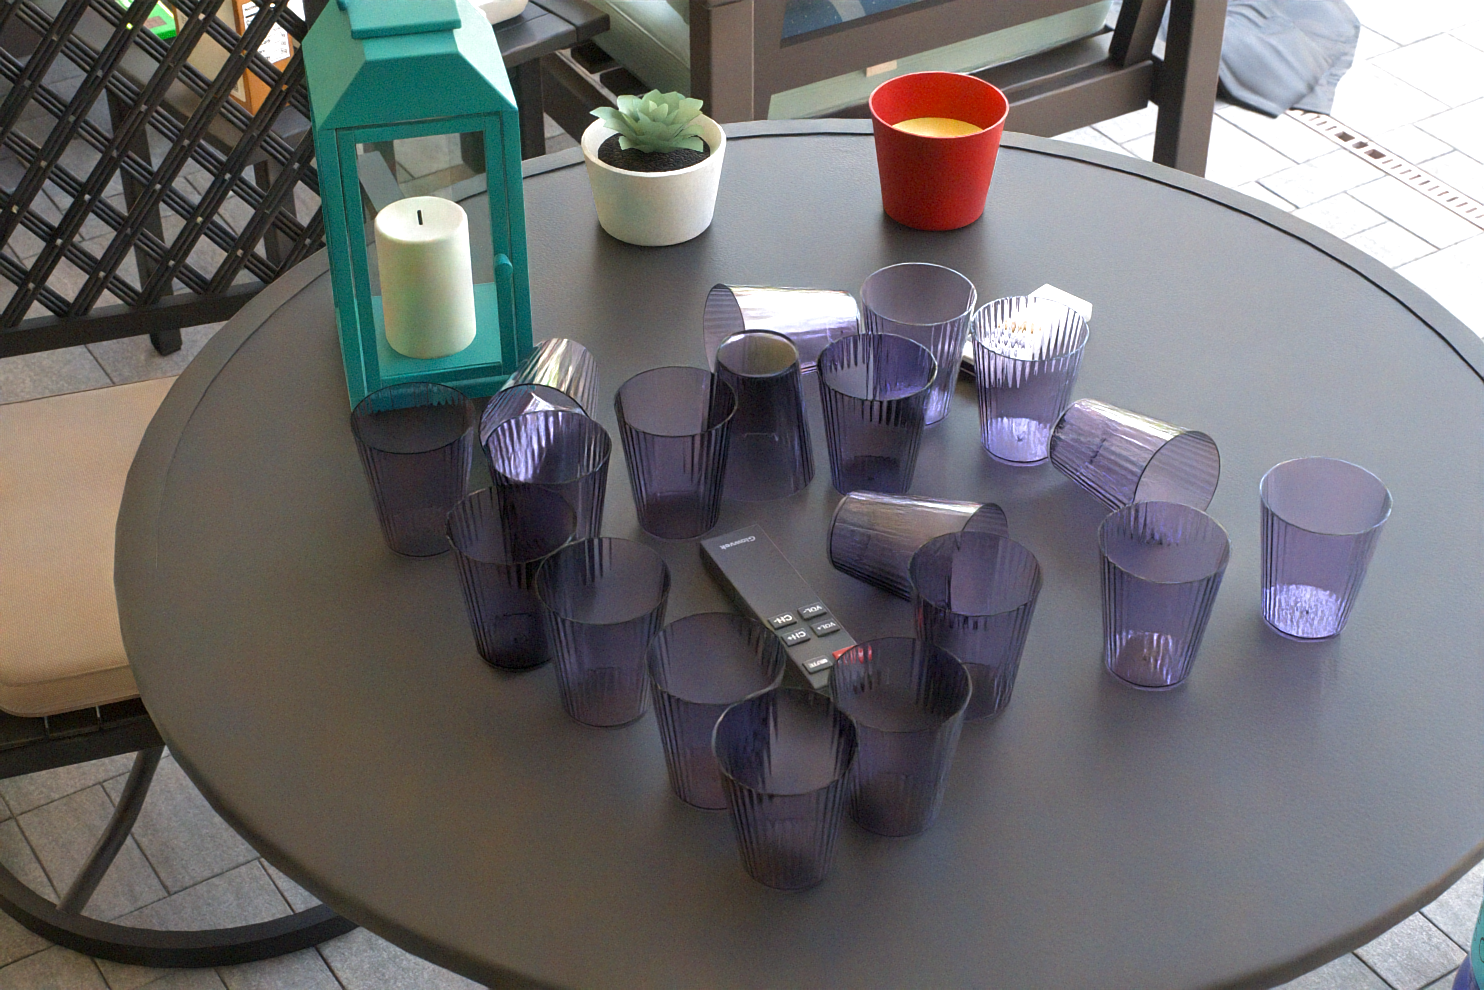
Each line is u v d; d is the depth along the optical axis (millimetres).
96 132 2323
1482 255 3341
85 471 2263
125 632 1612
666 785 1499
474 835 1464
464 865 1444
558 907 1417
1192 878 1437
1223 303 1938
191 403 1821
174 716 1545
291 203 2706
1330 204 3450
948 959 1386
